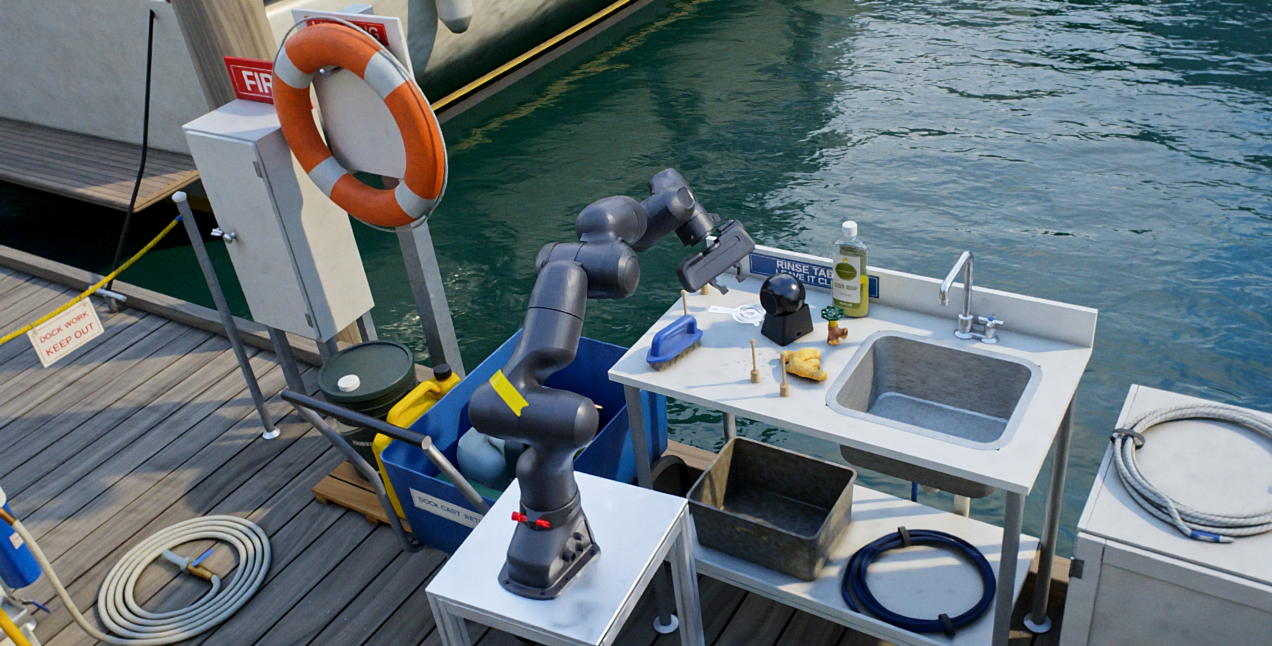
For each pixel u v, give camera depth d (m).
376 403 3.347
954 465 2.085
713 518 2.712
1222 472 2.099
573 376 3.271
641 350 2.528
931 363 2.442
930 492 2.451
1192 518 1.983
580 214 2.177
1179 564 1.933
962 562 2.656
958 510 2.800
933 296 2.482
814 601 2.571
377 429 2.302
